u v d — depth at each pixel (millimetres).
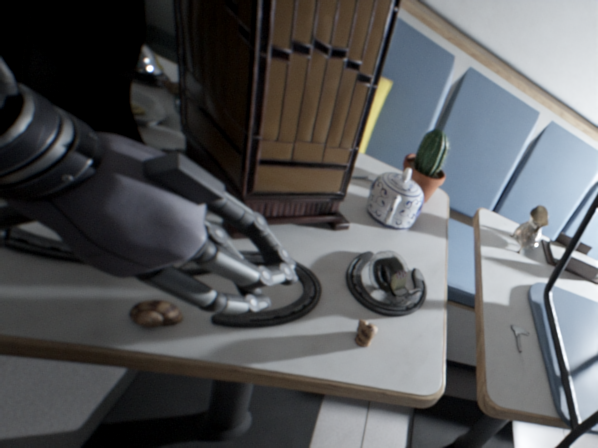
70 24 414
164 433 934
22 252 405
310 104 482
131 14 441
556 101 1262
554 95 1279
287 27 411
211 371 427
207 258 284
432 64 1108
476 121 1232
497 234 958
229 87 453
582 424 603
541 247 1047
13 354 370
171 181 257
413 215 733
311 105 484
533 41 1161
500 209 1458
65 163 222
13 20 442
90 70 459
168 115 619
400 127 1199
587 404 712
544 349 747
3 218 256
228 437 981
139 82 628
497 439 1438
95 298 409
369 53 485
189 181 261
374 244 686
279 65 431
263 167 501
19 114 213
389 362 546
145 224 251
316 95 479
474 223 963
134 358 395
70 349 376
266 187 525
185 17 453
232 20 413
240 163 490
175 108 613
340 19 438
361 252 655
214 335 442
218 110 480
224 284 487
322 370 484
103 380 955
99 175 235
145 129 578
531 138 1311
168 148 577
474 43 1119
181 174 255
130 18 443
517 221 1506
